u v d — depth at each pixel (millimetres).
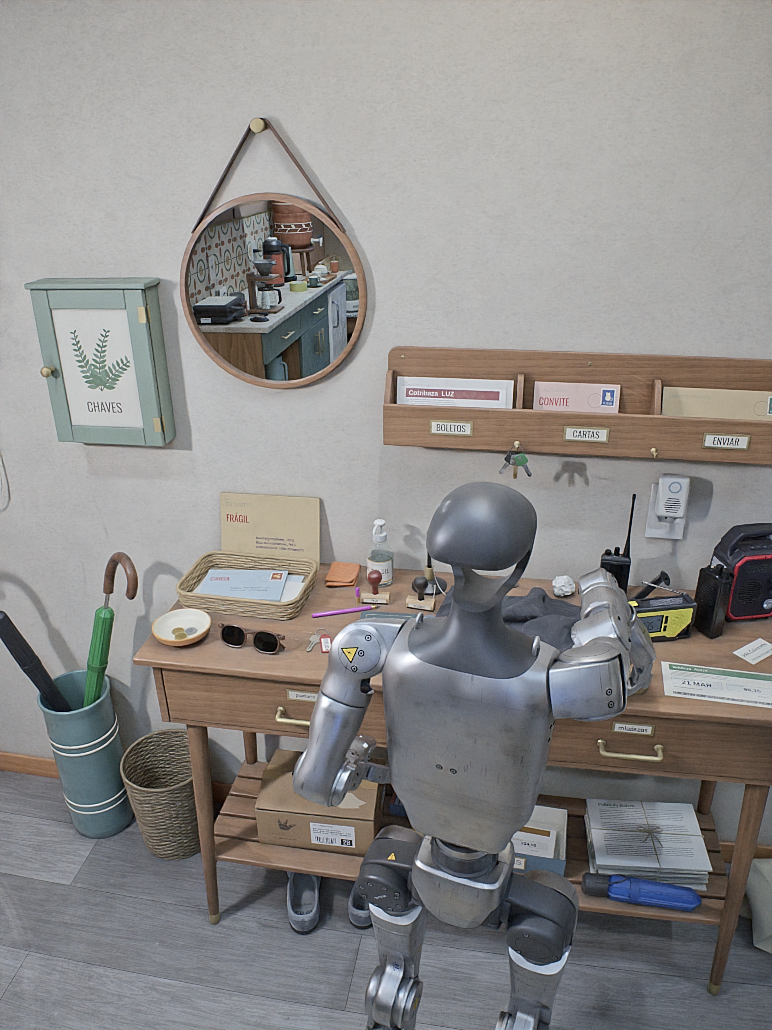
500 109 1330
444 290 1482
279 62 1358
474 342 1514
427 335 1525
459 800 970
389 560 1661
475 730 904
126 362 1590
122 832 2087
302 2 1310
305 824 1730
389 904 1158
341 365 1582
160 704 1531
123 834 2081
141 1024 1608
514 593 1653
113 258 1568
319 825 1725
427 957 1748
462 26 1284
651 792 1913
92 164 1492
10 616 2037
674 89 1269
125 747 2171
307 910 1851
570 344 1483
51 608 1999
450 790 968
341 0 1298
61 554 1917
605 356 1469
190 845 1996
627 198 1355
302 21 1323
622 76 1275
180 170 1469
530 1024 1211
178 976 1710
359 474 1679
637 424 1448
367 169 1411
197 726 1571
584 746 1391
